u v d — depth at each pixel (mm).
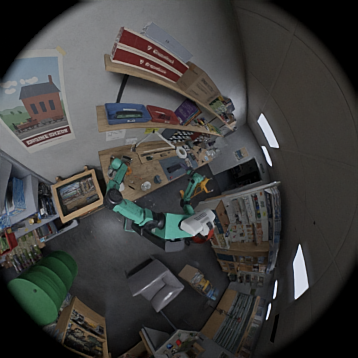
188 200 890
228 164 3485
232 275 2608
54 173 437
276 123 521
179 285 916
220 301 1751
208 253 2466
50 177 413
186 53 170
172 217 532
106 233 1163
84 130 423
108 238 1150
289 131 359
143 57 149
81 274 519
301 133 220
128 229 1263
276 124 532
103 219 1221
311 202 233
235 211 1988
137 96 461
